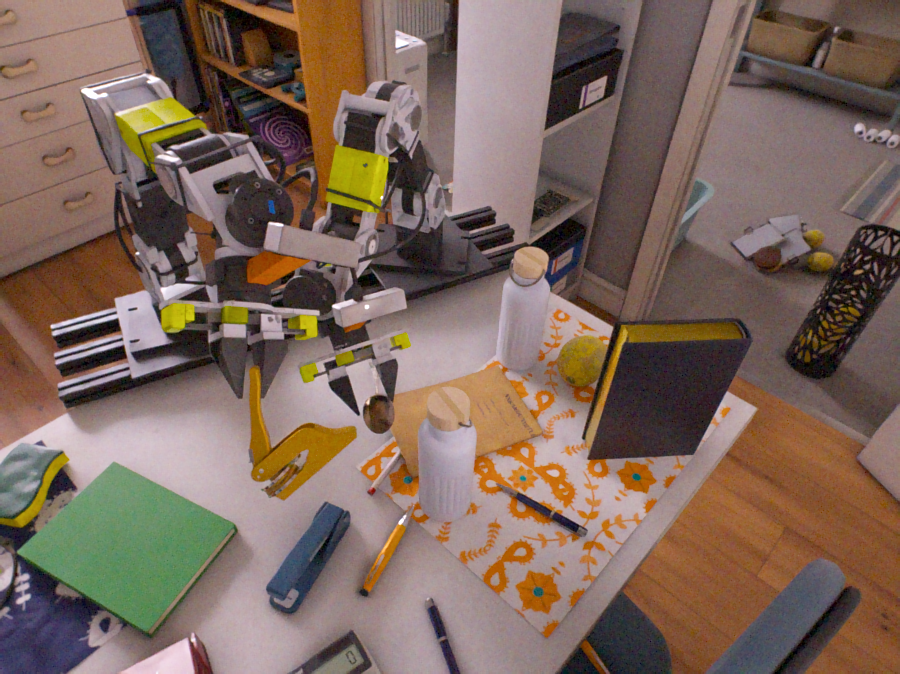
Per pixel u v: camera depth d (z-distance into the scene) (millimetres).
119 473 843
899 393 1985
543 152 2021
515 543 802
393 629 724
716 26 1497
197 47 2706
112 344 998
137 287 2273
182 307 591
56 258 2383
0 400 1888
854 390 1990
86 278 2303
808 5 3448
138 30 2568
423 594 754
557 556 791
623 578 773
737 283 2362
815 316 2038
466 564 781
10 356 2017
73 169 2254
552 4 1337
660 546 1597
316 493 849
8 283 2274
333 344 883
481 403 960
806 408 1930
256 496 844
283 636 716
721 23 1490
